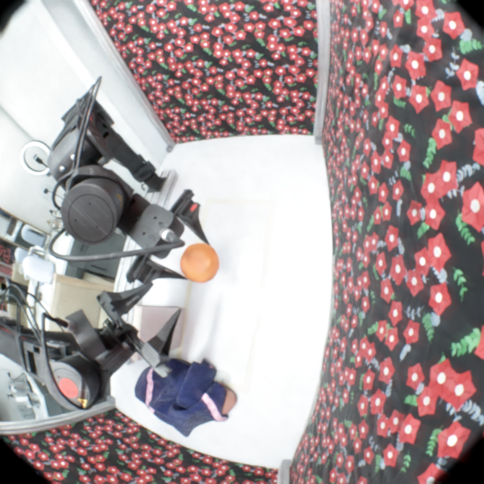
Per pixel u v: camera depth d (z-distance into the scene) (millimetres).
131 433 262
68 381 81
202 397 303
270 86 479
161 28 266
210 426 322
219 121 655
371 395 121
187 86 501
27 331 160
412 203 137
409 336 110
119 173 1029
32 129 493
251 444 275
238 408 343
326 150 545
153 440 271
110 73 419
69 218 115
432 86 60
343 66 246
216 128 695
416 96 89
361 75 194
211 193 628
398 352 116
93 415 249
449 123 59
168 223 161
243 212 572
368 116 215
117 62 333
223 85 498
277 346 403
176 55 375
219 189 627
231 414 336
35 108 367
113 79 449
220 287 495
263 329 428
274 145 662
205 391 332
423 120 93
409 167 138
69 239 785
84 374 101
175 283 526
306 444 212
